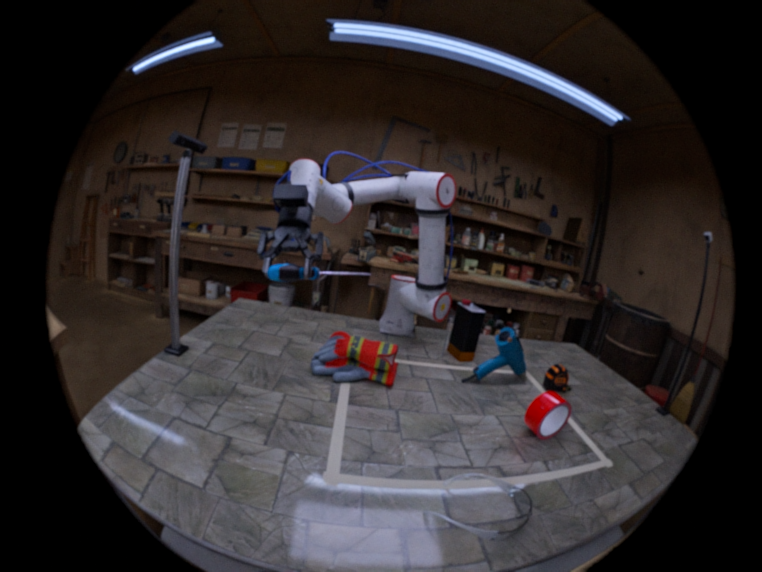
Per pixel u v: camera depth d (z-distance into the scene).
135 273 2.685
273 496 0.381
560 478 0.485
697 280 1.545
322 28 1.976
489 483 0.484
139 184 2.651
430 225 1.023
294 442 0.528
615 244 2.789
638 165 2.340
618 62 1.311
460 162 2.915
